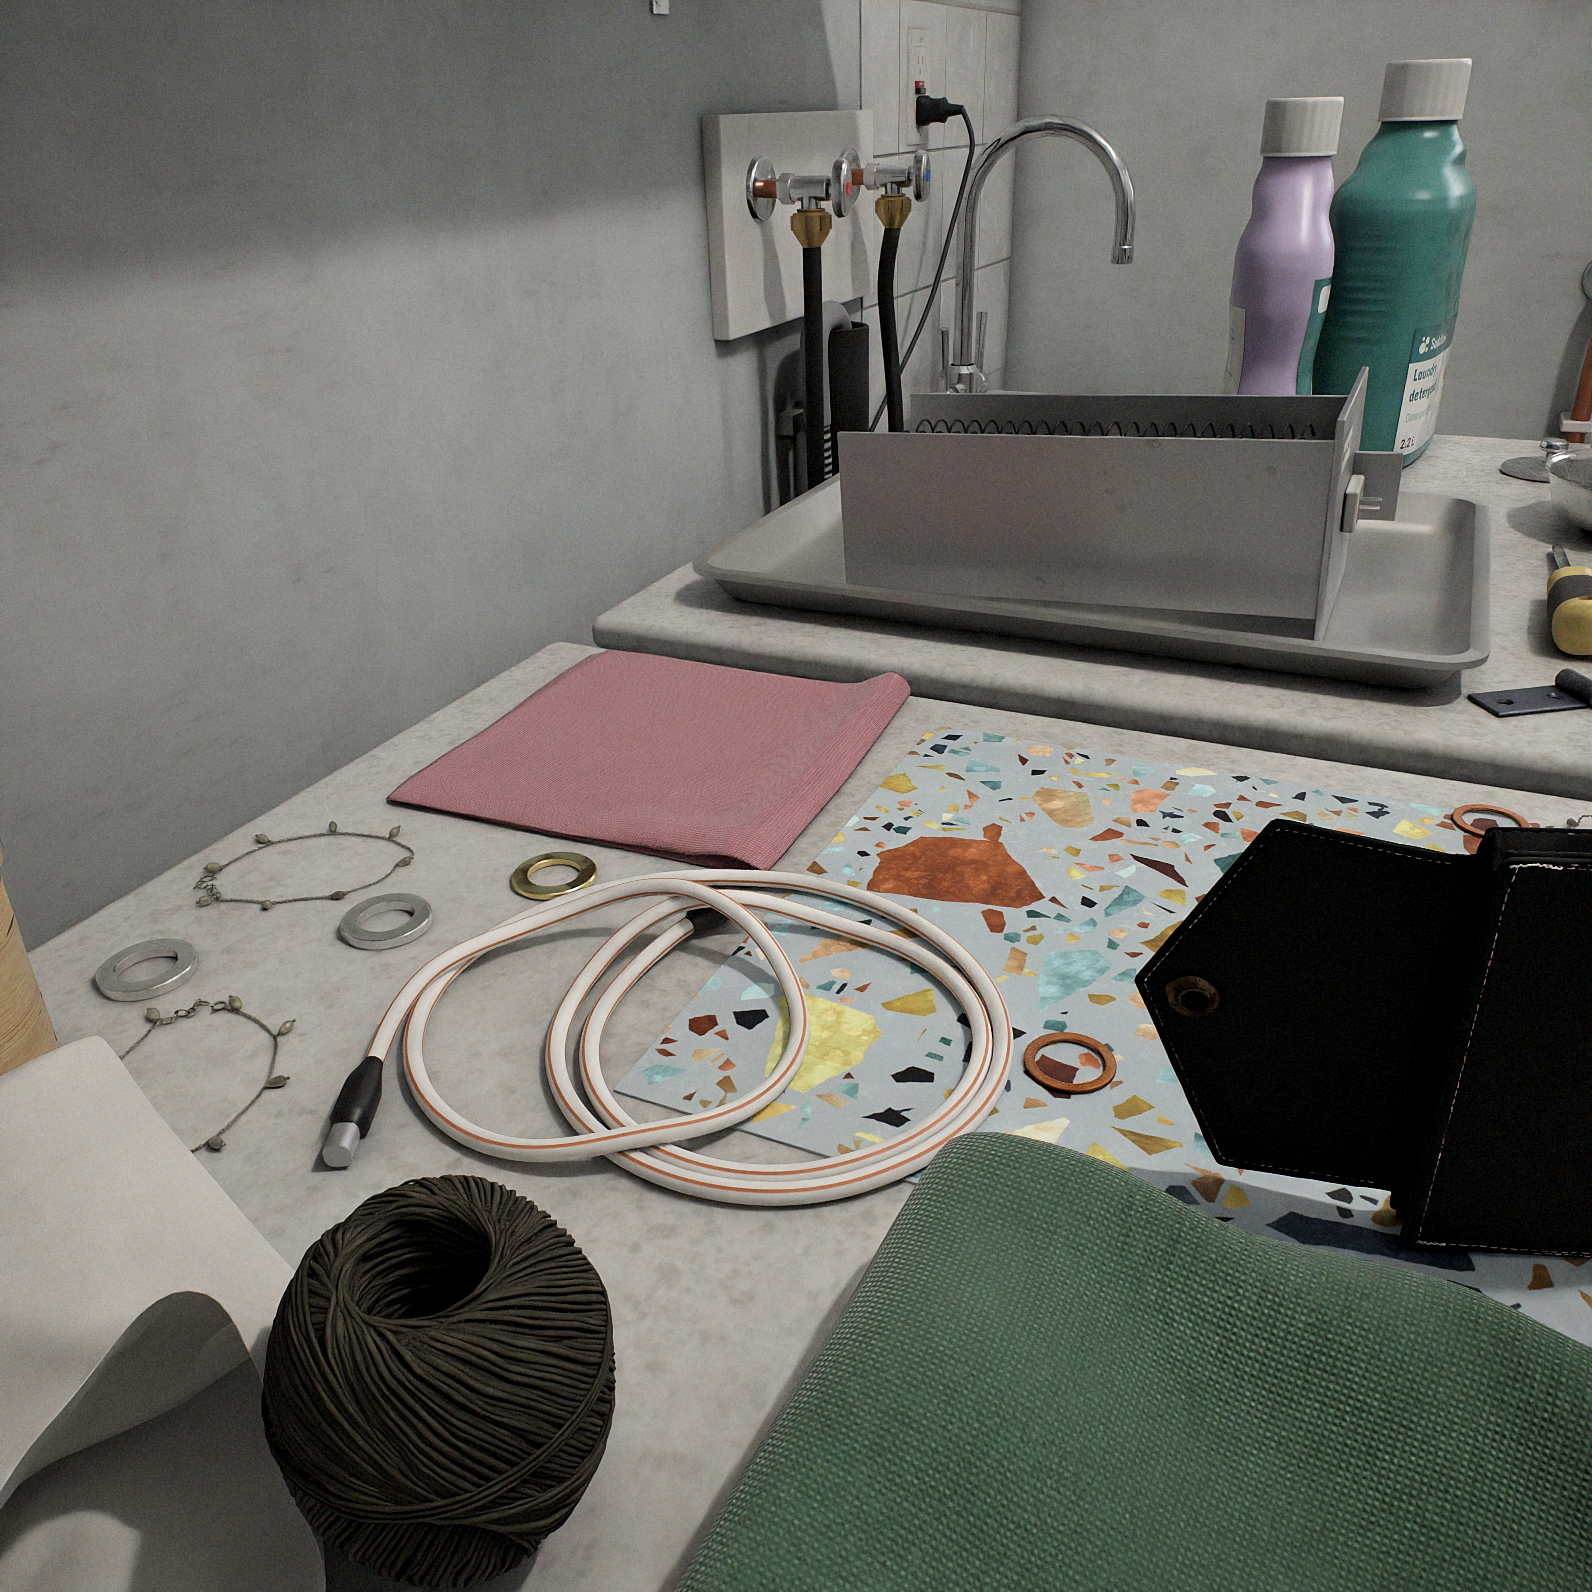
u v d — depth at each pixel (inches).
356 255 30.69
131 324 25.76
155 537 27.11
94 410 25.37
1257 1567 10.02
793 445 53.77
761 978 18.18
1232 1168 14.71
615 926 19.53
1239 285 37.01
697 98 42.68
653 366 43.13
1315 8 63.96
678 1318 13.15
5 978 15.30
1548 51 60.90
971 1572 9.78
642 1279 13.60
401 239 31.90
